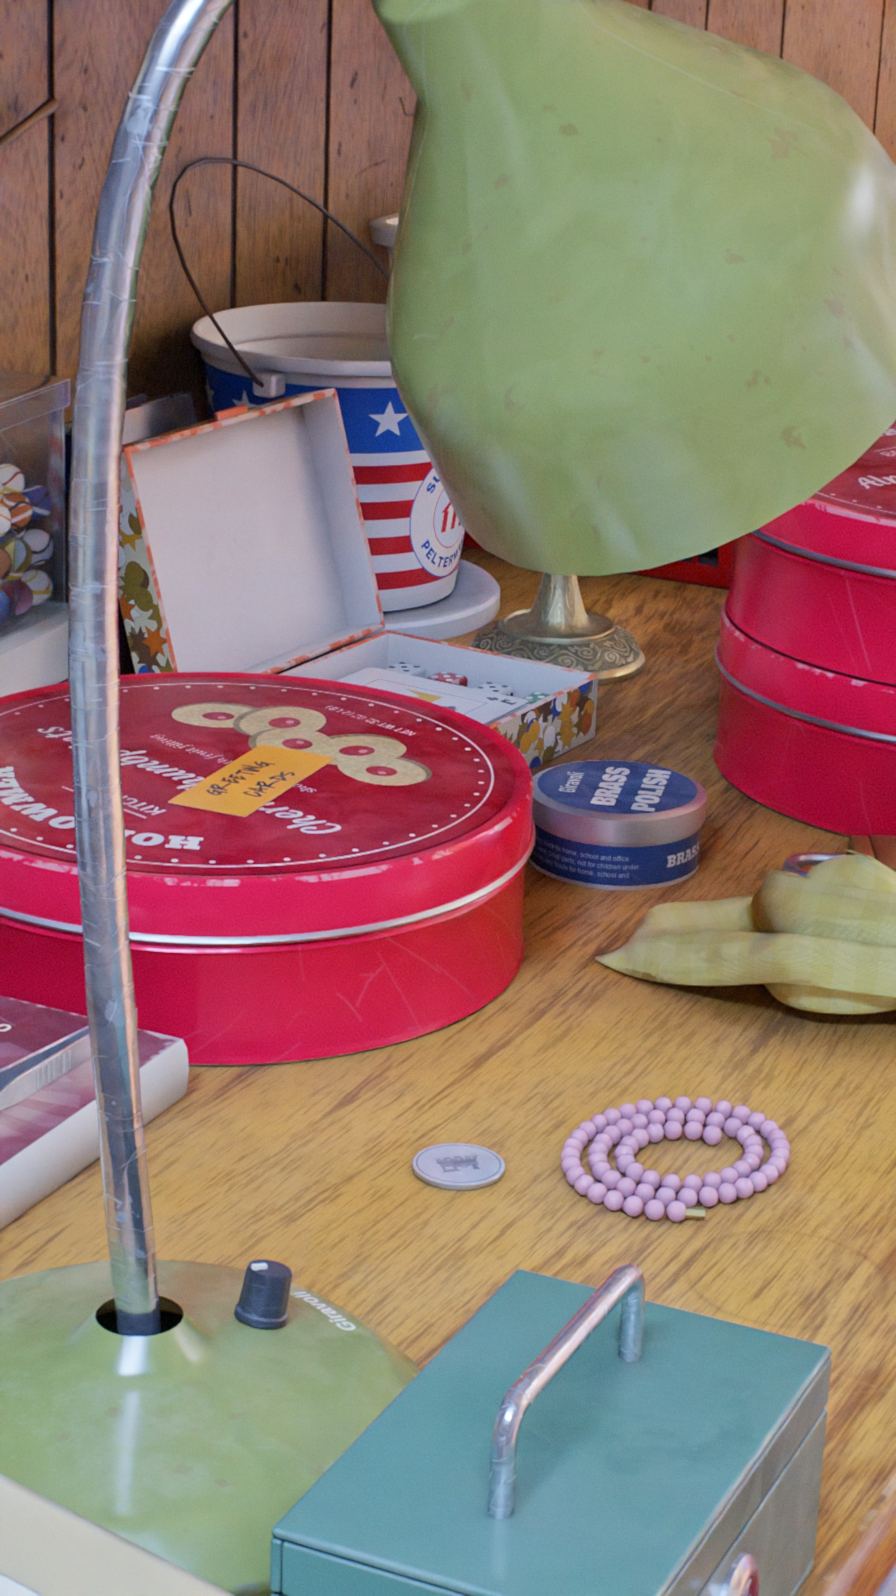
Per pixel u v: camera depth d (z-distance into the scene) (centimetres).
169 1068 104.1
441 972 111.1
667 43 78.7
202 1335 83.9
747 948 113.1
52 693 124.9
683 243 77.3
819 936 111.6
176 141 158.3
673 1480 71.9
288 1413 82.0
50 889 106.9
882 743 130.5
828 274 78.4
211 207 162.6
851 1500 83.4
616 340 77.8
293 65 167.6
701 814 127.0
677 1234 97.6
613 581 170.2
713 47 79.9
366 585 148.5
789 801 134.5
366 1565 68.7
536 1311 79.2
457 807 113.7
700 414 78.3
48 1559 56.8
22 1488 58.7
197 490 140.6
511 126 77.2
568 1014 113.7
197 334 157.4
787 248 77.9
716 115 78.1
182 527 139.5
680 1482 71.8
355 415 153.6
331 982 108.2
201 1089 106.5
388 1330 91.2
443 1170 100.7
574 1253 96.2
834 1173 102.1
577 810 125.3
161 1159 101.3
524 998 114.9
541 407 79.0
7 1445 80.1
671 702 149.8
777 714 134.0
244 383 154.8
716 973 114.2
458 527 160.7
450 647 146.9
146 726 121.3
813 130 79.6
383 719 123.2
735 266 77.5
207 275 163.5
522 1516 70.2
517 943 117.0
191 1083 106.9
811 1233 98.0
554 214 77.4
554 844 126.3
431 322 80.8
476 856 110.9
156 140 72.4
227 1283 88.8
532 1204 99.2
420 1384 75.6
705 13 218.8
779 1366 77.0
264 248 168.4
